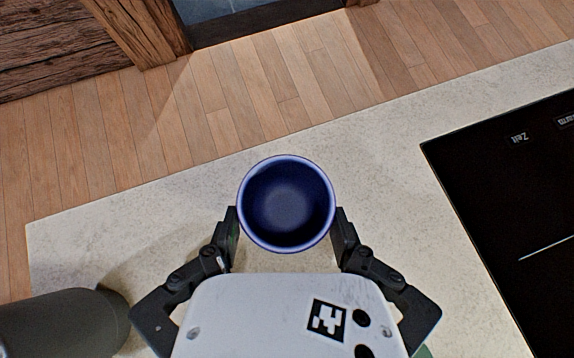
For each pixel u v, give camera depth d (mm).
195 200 241
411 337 110
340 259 161
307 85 1327
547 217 241
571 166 255
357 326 99
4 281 1053
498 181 250
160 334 109
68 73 1241
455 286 224
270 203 234
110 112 1269
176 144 1228
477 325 216
